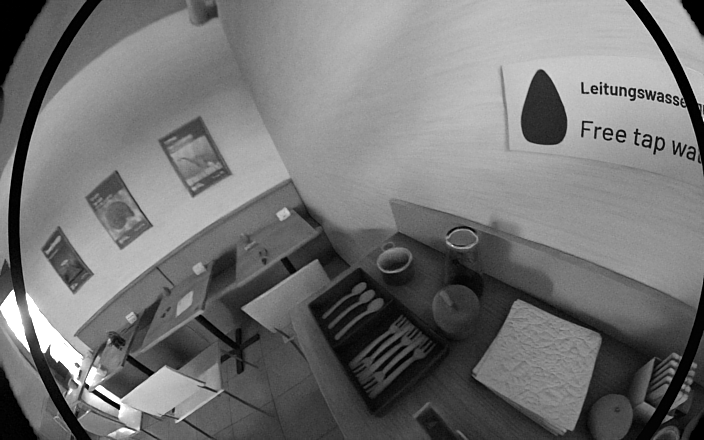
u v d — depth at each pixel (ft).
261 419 3.176
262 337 5.179
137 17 2.192
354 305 1.493
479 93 0.806
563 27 0.364
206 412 3.397
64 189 2.609
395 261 1.788
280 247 4.091
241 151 5.710
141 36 2.780
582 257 0.735
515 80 0.626
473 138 0.980
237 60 4.470
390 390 0.942
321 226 6.468
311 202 5.935
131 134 3.680
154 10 2.426
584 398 0.460
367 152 1.951
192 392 2.195
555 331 0.763
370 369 1.056
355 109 1.697
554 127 0.601
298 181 5.904
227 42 4.322
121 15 1.707
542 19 0.402
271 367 4.274
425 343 1.106
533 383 0.638
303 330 1.498
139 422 1.919
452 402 0.794
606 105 0.388
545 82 0.534
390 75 1.168
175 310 3.406
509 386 0.681
